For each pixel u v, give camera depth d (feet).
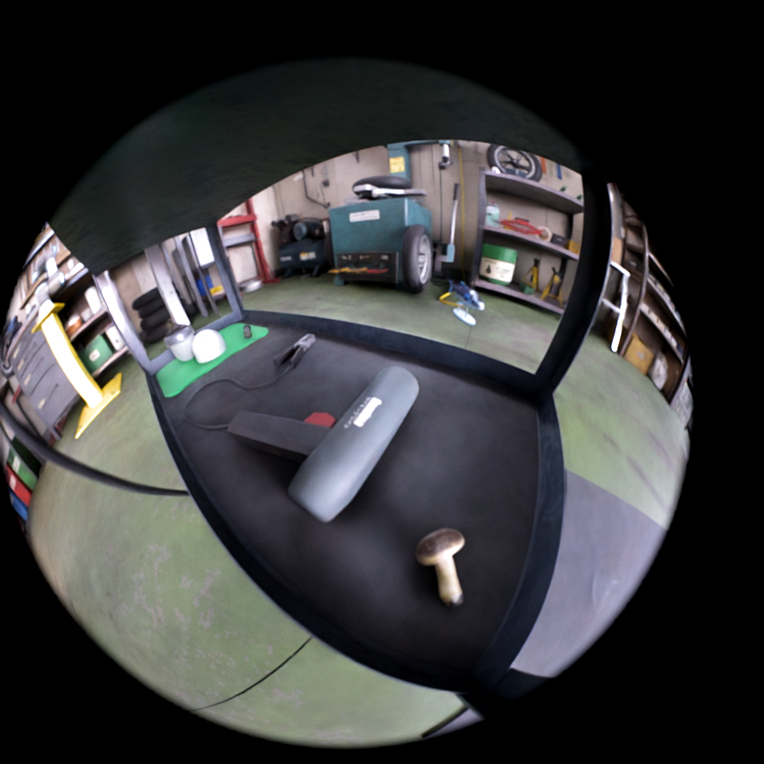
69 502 0.673
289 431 0.577
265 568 0.398
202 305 3.982
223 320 1.720
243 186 0.606
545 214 1.769
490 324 2.258
